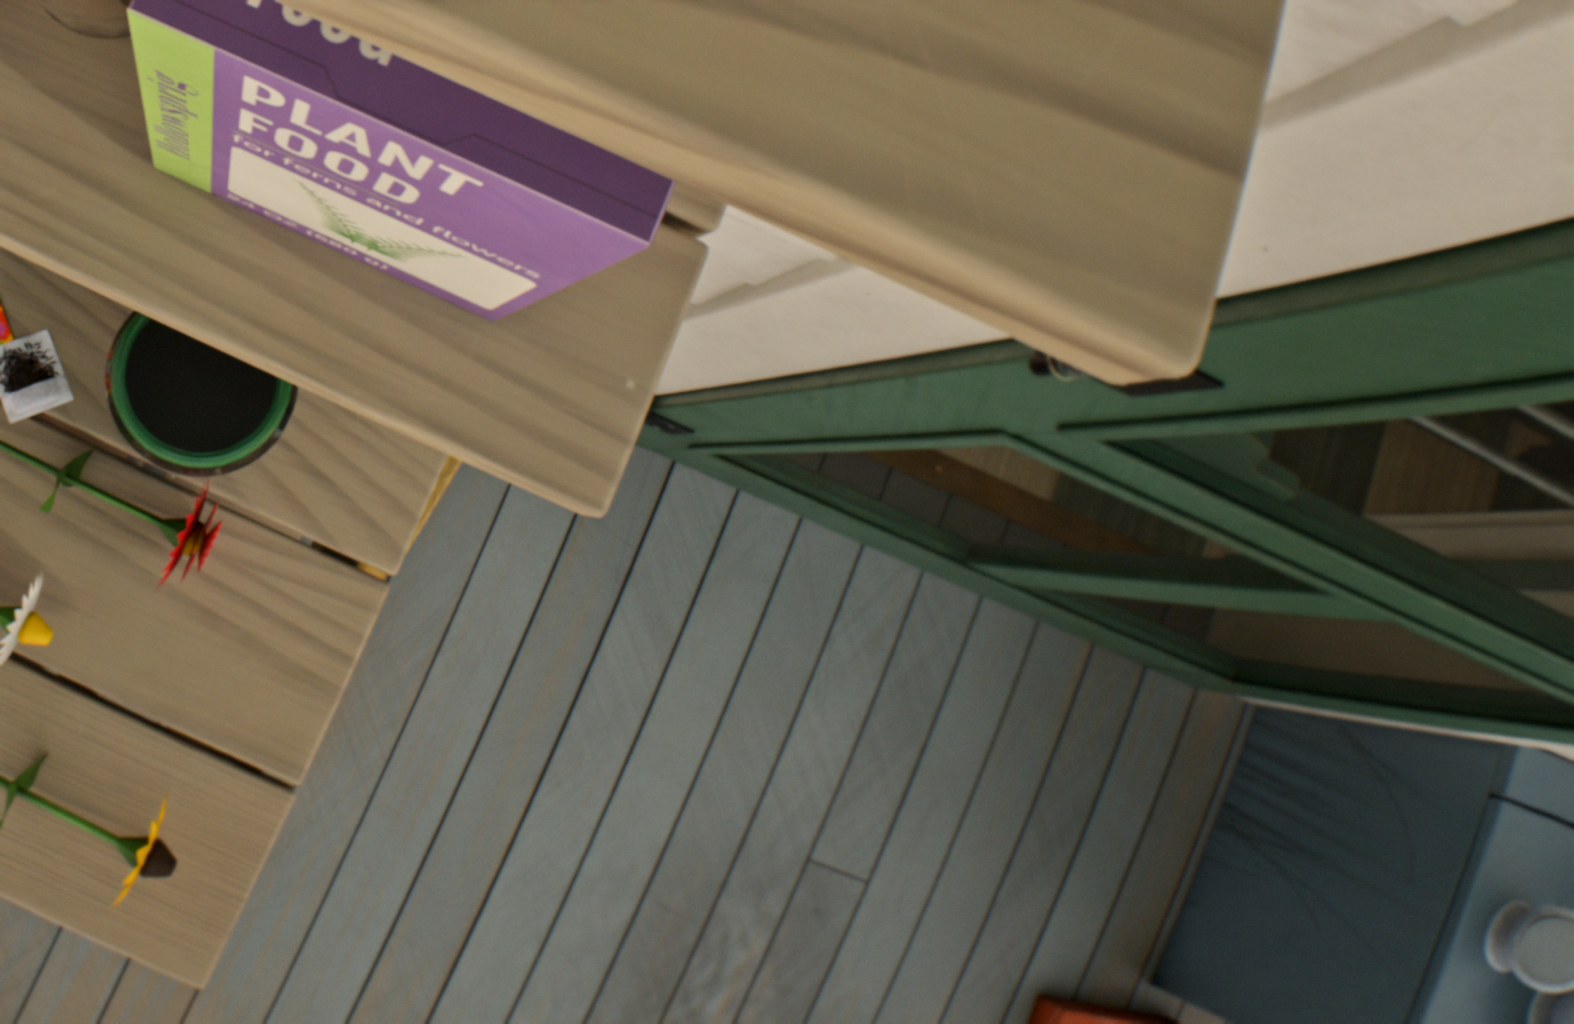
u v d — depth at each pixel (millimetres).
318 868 1540
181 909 750
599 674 1586
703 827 1545
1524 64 317
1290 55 396
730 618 1598
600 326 464
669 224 487
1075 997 1483
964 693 1573
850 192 190
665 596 1605
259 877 1538
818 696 1576
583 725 1573
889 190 190
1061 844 1528
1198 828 1525
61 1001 1506
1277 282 510
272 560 793
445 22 196
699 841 1541
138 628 785
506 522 1625
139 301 467
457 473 1638
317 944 1520
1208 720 1556
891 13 196
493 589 1608
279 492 802
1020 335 202
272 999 1506
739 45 195
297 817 1553
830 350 912
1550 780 1099
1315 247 469
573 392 459
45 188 475
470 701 1581
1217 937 1409
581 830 1546
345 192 381
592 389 460
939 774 1552
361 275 468
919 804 1545
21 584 791
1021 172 191
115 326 823
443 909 1528
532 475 454
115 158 477
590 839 1544
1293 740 1458
